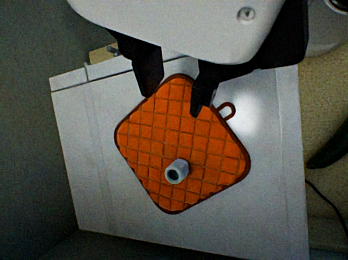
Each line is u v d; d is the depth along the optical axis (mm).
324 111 425
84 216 394
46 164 514
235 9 55
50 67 549
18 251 437
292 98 217
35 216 477
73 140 372
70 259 457
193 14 62
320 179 448
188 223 298
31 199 472
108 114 327
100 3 76
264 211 249
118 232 362
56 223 525
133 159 306
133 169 312
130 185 332
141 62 125
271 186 241
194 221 293
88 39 695
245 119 241
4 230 416
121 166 334
